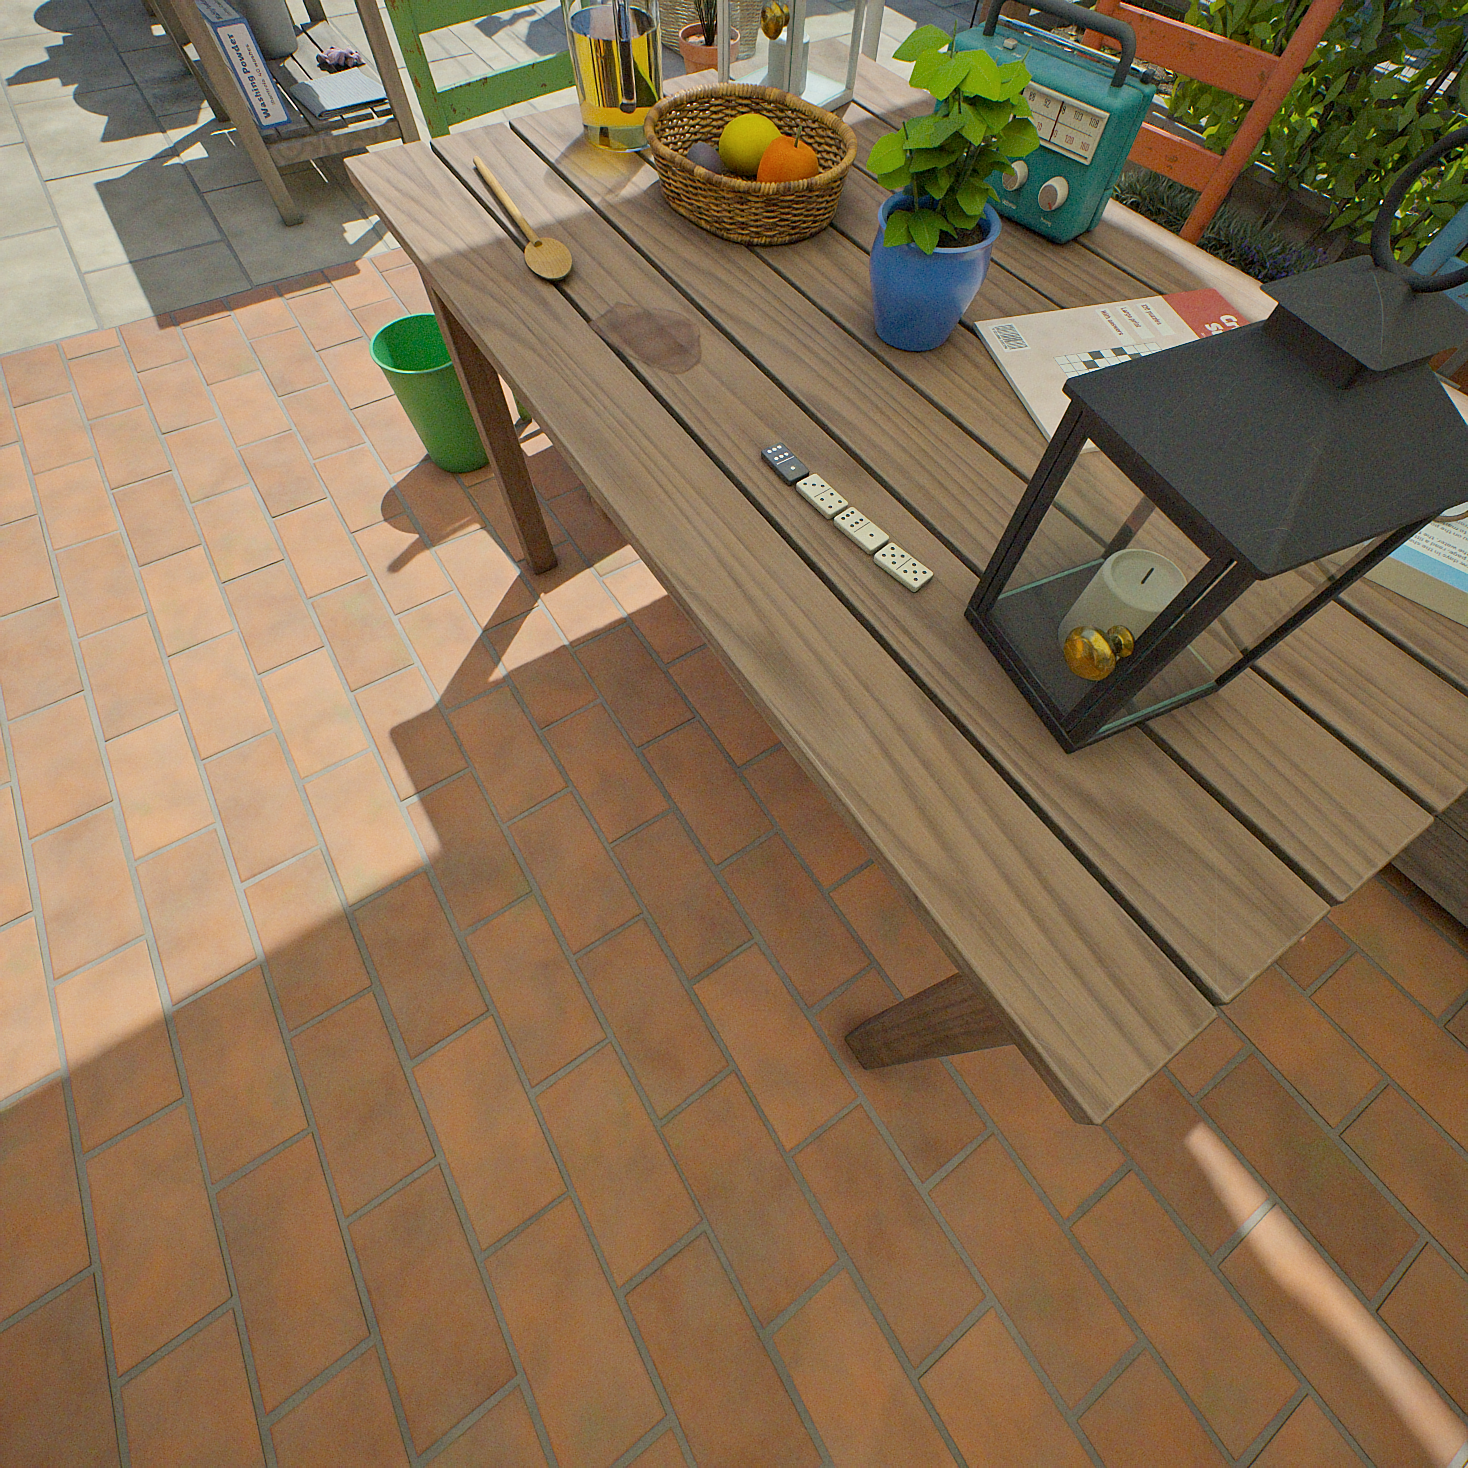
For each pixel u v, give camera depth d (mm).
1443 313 295
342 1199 969
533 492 1343
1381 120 1219
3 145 2367
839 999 1107
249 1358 892
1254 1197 991
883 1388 885
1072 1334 915
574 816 1247
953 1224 968
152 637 1421
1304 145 1314
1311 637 552
